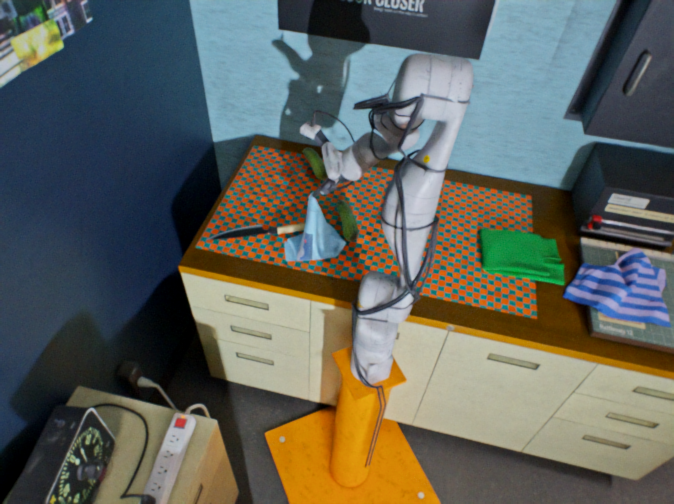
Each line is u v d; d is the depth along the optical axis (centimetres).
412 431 185.7
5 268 100.5
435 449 181.6
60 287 118.3
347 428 136.0
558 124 152.3
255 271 137.7
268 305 142.4
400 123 88.0
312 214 132.3
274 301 140.3
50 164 106.9
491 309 132.7
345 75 156.6
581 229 149.4
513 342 128.4
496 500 171.0
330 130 172.9
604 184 139.1
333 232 147.6
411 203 82.1
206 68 166.4
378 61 150.8
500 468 178.2
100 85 117.8
